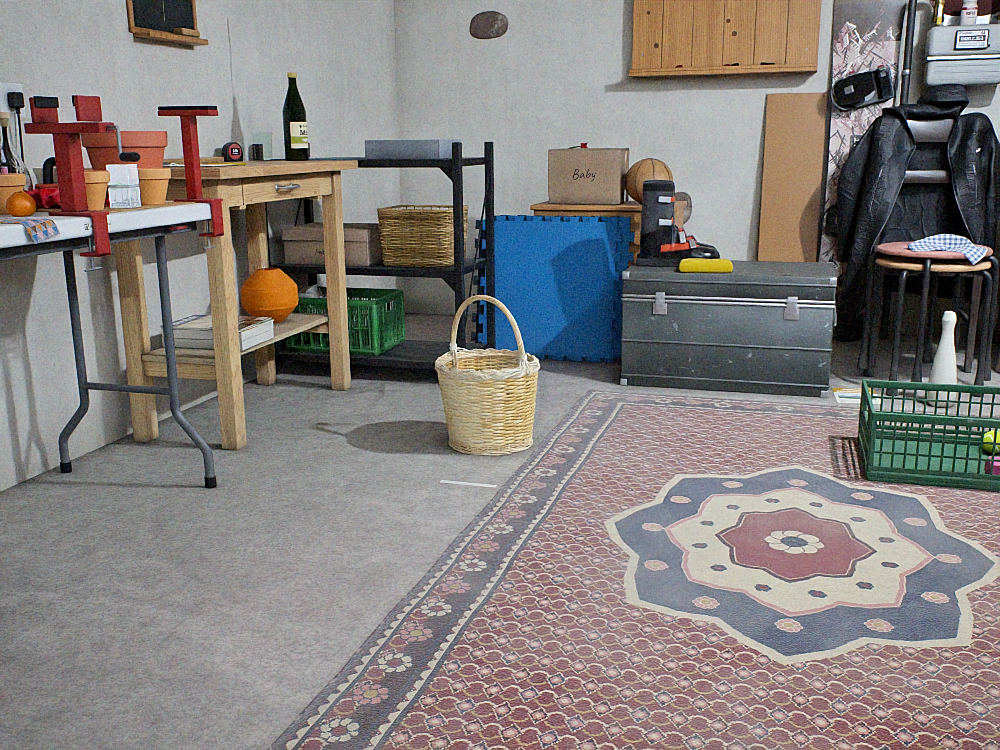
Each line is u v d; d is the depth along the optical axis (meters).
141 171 2.346
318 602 2.002
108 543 2.309
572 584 2.055
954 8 4.231
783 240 4.573
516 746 1.513
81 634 1.885
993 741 1.516
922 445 2.912
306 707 1.622
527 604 1.970
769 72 4.393
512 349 4.187
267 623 1.918
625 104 4.729
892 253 3.483
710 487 2.612
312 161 3.444
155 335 3.261
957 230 4.165
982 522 2.362
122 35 3.021
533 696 1.647
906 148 4.080
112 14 2.973
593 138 4.811
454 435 2.957
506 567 2.140
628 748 1.505
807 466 2.770
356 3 4.545
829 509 2.452
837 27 4.371
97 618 1.947
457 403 2.897
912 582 2.051
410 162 3.570
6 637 1.878
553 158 4.154
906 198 4.202
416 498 2.573
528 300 4.155
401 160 3.578
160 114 2.504
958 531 2.310
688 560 2.166
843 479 2.663
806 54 4.387
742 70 4.402
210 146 3.499
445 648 1.804
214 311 2.897
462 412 2.894
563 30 4.735
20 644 1.851
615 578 2.081
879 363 4.026
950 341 3.327
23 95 2.657
